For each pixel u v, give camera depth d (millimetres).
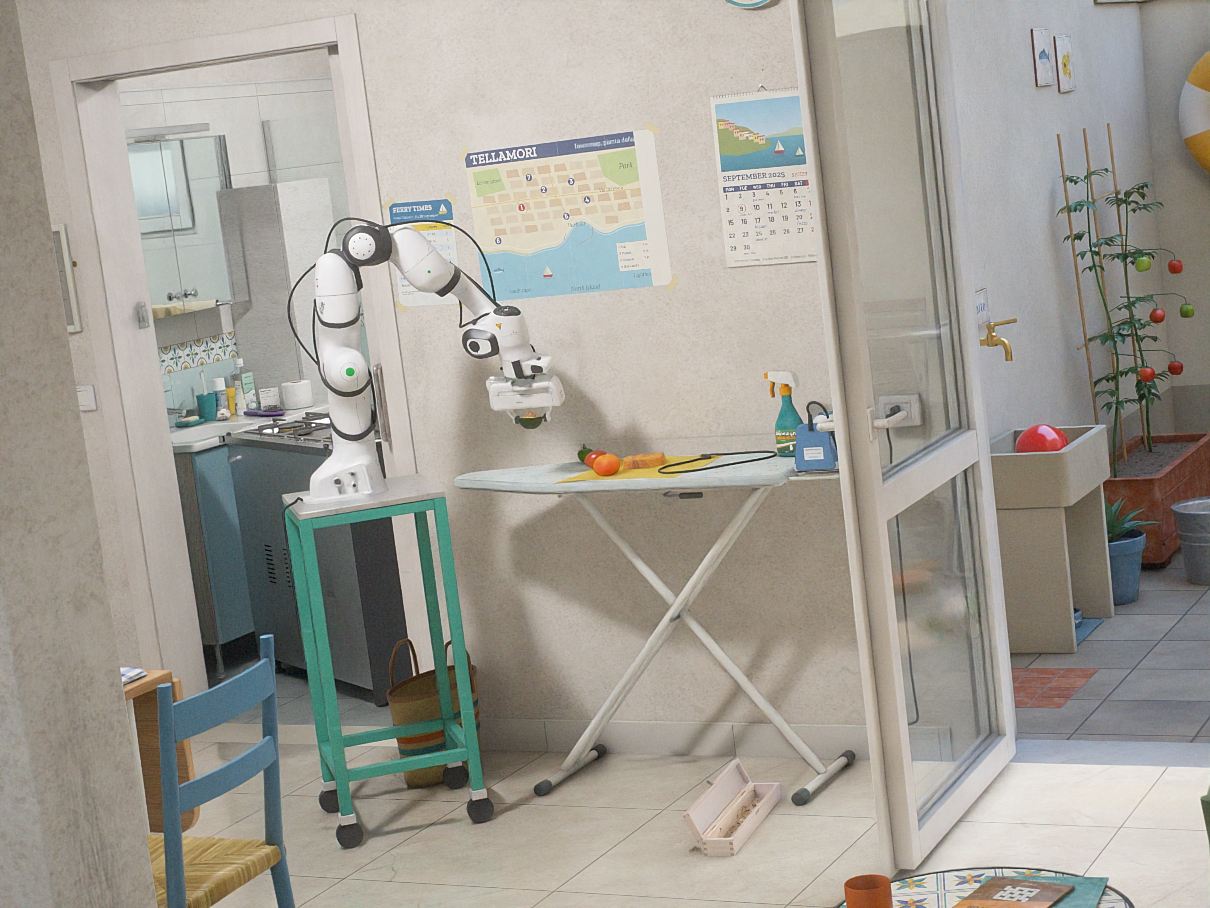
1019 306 7552
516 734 6573
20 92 1769
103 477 7118
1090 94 8426
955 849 5276
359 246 5738
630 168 6076
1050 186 7923
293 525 6059
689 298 6069
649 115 6023
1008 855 5191
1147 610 7340
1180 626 7083
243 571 8048
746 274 5980
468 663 6407
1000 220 7406
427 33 6286
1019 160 7614
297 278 8673
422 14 6282
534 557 6445
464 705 5875
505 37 6176
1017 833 5334
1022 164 7642
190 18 6641
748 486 5663
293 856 5836
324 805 6171
